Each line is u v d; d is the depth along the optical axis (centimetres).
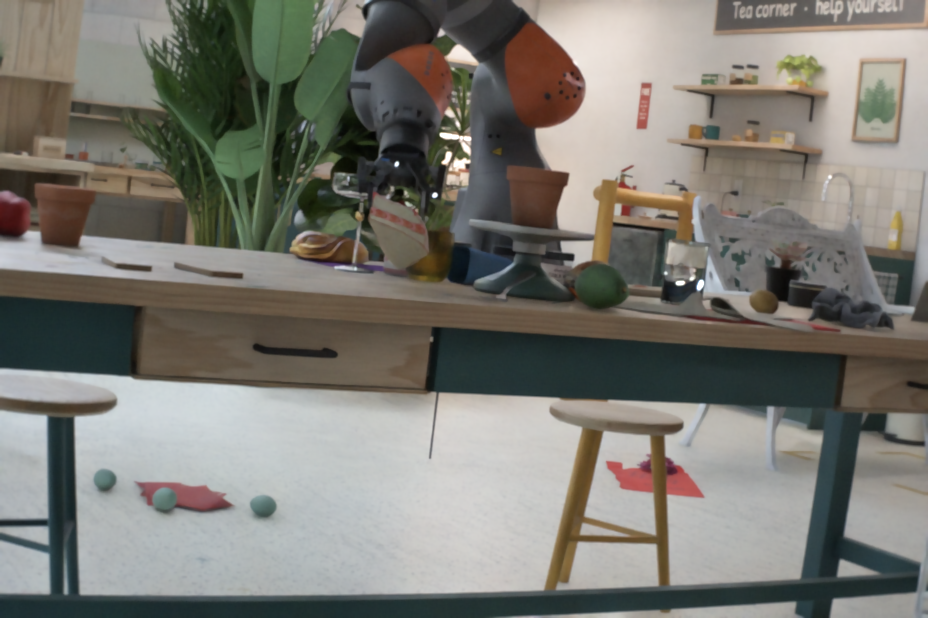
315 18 722.0
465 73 744.4
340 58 630.2
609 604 283.1
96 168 884.2
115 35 941.9
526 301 233.4
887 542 461.2
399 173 237.4
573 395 229.1
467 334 219.5
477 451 554.8
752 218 644.5
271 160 661.5
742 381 243.9
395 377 215.0
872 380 257.6
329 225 771.6
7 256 202.1
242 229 663.8
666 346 236.0
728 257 631.2
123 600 239.0
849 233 679.4
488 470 517.9
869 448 676.6
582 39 1026.4
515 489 488.6
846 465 354.6
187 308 193.4
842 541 353.9
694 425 621.0
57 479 275.7
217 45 676.2
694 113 911.7
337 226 773.8
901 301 740.4
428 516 432.0
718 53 894.1
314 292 201.4
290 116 687.2
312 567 358.0
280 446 516.8
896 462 640.2
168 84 677.9
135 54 948.4
